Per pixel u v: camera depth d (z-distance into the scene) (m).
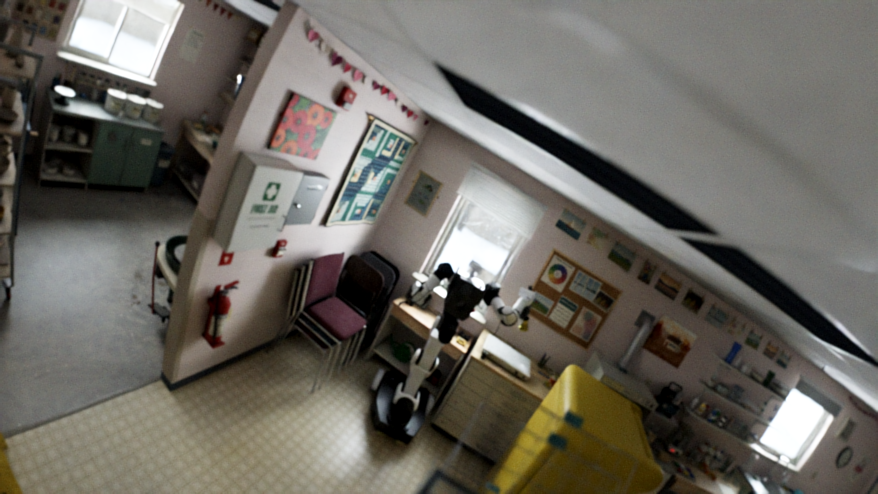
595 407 1.849
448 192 3.507
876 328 0.580
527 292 2.571
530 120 1.195
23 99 1.234
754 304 1.810
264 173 1.536
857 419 2.498
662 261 3.115
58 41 1.657
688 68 0.375
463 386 2.715
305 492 1.597
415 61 1.305
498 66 0.825
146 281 2.095
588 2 0.383
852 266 0.458
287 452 1.779
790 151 0.359
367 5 0.892
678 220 1.199
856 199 0.313
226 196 1.503
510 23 0.563
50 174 1.799
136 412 1.250
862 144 0.238
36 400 0.758
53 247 1.495
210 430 1.537
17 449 0.498
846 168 0.289
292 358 2.602
